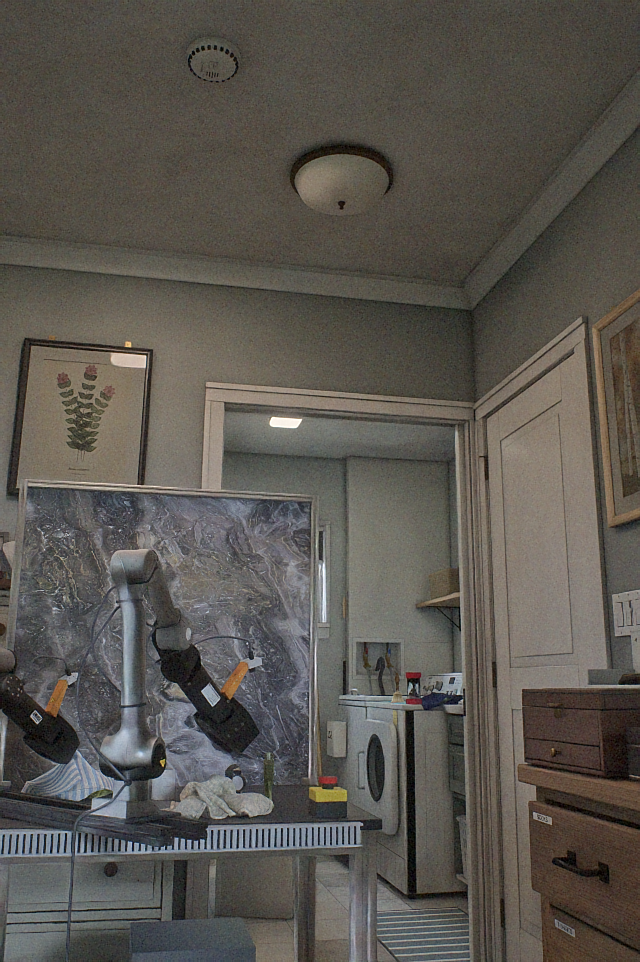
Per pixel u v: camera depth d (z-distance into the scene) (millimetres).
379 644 5896
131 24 2094
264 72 2262
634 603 2215
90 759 2244
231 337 3259
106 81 2297
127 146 2581
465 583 3270
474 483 3309
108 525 2396
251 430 5490
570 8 2030
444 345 3443
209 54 2145
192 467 3110
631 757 1399
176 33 2124
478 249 3183
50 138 2542
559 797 1577
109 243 3158
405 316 3436
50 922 2282
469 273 3371
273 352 3281
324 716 5709
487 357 3318
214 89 2328
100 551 2375
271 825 1679
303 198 2724
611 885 1321
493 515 3180
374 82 2297
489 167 2674
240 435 5602
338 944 3348
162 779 2012
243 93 2344
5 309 3101
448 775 4223
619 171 2423
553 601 2683
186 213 2953
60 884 2303
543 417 2834
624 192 2391
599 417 2411
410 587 5950
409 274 3384
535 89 2316
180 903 2762
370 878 1726
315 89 2326
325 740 5674
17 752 2209
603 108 2388
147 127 2491
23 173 2719
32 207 2917
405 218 2975
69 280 3177
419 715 4263
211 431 3143
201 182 2768
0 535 2821
